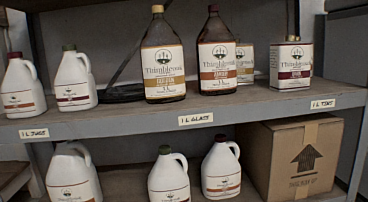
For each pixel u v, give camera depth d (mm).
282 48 563
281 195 641
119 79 913
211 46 573
